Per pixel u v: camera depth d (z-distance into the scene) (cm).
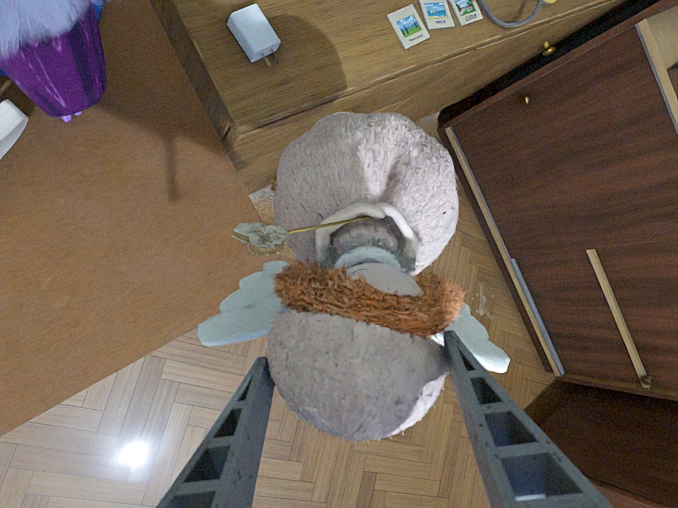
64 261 35.3
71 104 32.7
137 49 39.5
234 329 19.1
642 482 111.0
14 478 94.3
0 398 32.5
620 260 122.8
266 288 21.8
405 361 14.6
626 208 113.2
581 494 9.6
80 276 35.7
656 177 103.9
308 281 17.5
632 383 138.3
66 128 36.3
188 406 111.7
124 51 39.0
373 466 132.7
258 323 19.5
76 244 35.8
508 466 11.0
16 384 33.0
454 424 147.5
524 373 164.1
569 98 112.1
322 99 52.1
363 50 55.3
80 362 35.0
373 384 14.1
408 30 58.7
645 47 93.3
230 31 47.7
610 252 124.1
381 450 134.5
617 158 109.3
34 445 96.6
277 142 62.9
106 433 103.0
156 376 109.1
